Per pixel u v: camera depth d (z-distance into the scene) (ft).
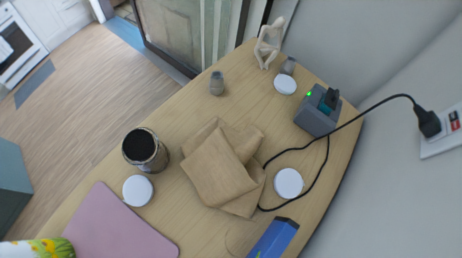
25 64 4.126
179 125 0.999
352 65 1.308
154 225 0.766
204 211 0.818
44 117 3.840
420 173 0.406
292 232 0.646
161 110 1.031
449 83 0.389
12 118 3.686
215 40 2.159
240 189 0.698
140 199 0.775
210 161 0.807
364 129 1.111
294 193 0.841
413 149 0.508
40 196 2.937
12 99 3.997
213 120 1.012
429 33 0.590
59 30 4.747
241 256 0.734
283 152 0.952
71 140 3.660
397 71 0.985
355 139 1.053
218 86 1.025
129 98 4.283
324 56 1.473
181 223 0.784
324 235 0.746
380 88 1.188
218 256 0.729
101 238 0.686
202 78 1.153
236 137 0.949
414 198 0.376
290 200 0.852
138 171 0.871
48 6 3.678
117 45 5.162
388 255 0.332
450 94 0.371
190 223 0.788
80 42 5.268
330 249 0.623
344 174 1.005
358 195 0.725
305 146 0.973
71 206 0.739
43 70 4.591
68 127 3.796
